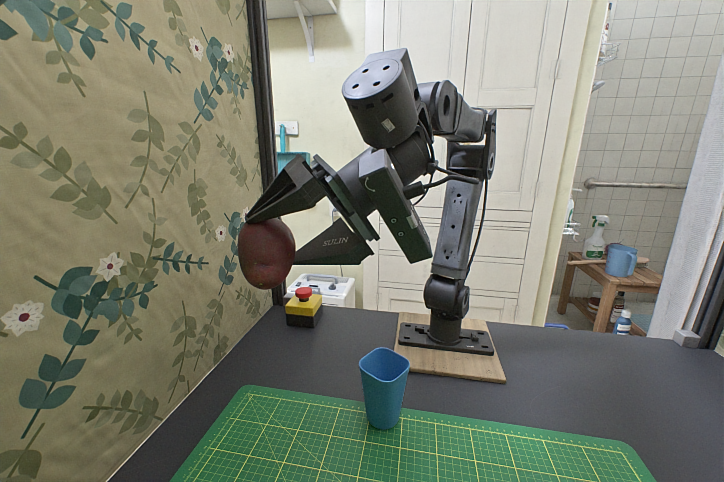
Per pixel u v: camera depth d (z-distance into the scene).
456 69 1.283
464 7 1.218
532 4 1.182
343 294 1.430
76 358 0.345
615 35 1.887
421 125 0.333
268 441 0.439
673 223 2.113
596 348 0.651
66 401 0.338
